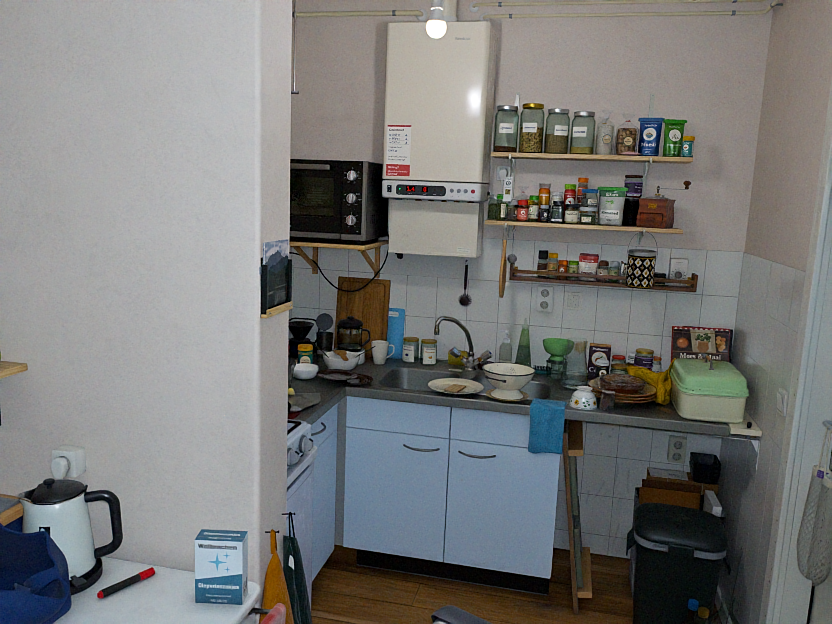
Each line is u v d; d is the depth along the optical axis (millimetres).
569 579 3183
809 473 2270
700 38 2976
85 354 1685
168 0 1502
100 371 1683
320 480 2812
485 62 2899
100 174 1602
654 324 3195
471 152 2964
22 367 1710
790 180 2481
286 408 1769
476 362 3290
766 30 2916
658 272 3157
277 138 1594
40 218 1655
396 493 2993
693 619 2656
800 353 2230
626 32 3036
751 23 2925
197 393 1633
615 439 3315
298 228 3046
